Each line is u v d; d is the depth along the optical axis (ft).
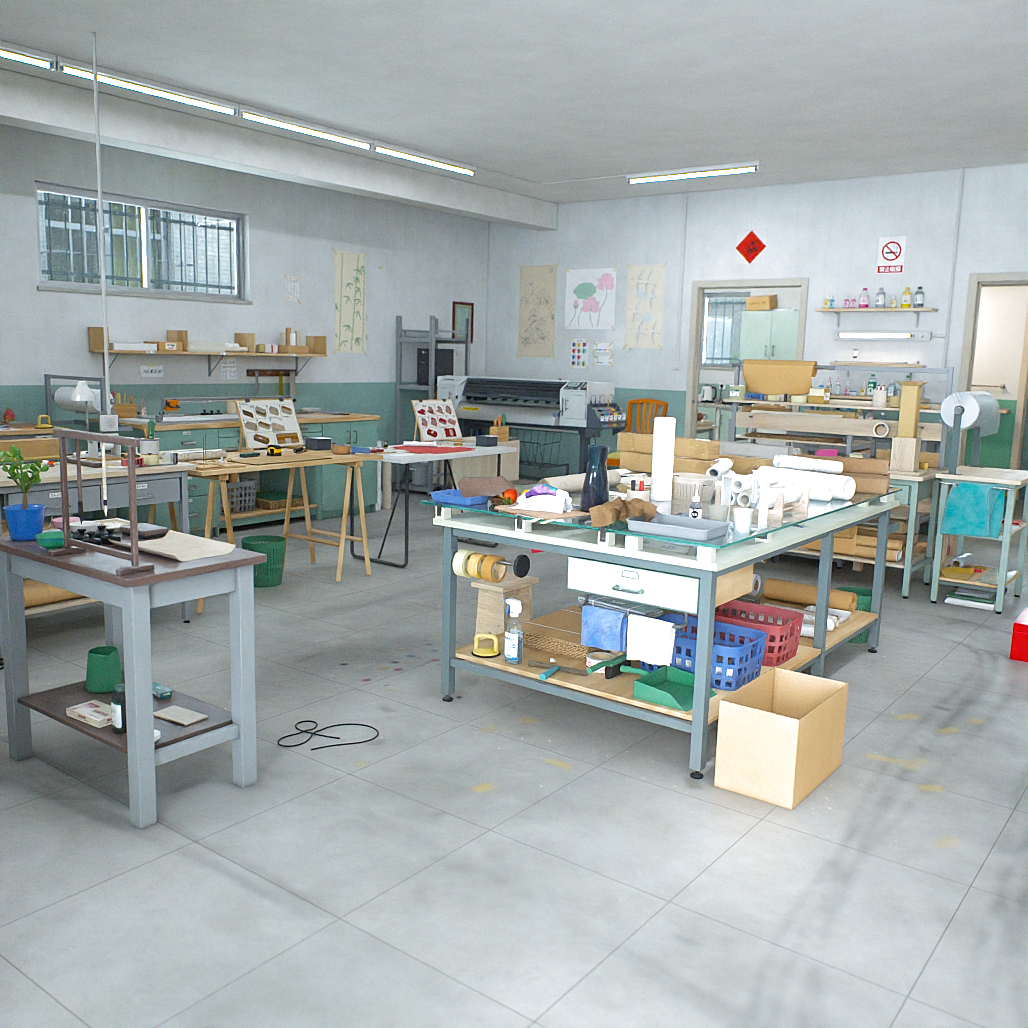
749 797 10.382
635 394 31.890
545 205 32.366
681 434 31.038
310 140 24.020
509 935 7.801
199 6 14.763
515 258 34.201
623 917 8.094
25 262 22.043
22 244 21.944
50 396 22.581
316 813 9.766
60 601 14.761
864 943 7.820
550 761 11.166
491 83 18.537
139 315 24.419
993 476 18.423
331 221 28.979
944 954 7.702
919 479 18.885
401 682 13.703
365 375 30.820
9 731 10.809
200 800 9.980
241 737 10.203
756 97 19.025
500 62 17.189
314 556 21.059
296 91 19.486
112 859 8.792
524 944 7.687
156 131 21.025
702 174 25.944
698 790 10.518
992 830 9.787
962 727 12.561
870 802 10.340
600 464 12.027
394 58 17.120
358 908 8.122
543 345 33.888
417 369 31.517
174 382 25.430
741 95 18.910
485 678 13.967
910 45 15.690
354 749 11.358
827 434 26.488
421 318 32.545
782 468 14.639
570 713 12.686
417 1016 6.821
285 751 11.250
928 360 26.305
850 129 21.420
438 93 19.352
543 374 34.029
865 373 27.353
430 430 23.289
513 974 7.311
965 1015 6.985
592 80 18.156
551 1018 6.837
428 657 14.860
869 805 10.269
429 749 11.416
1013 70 16.863
